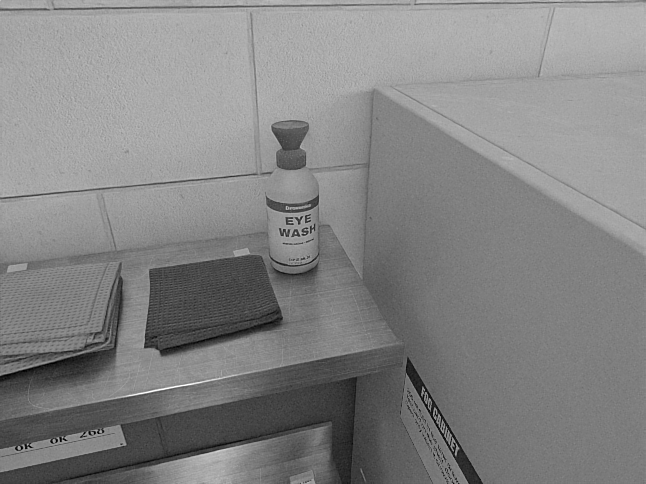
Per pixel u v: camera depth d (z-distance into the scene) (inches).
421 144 21.27
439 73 27.20
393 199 25.32
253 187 27.65
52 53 21.71
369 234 29.95
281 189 22.75
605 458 12.89
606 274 12.06
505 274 16.31
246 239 28.36
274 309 21.57
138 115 24.02
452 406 21.59
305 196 22.94
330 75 25.59
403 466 29.27
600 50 29.25
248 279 23.93
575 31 28.15
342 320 21.86
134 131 24.35
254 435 38.51
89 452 34.42
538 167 15.52
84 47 21.93
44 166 24.04
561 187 14.02
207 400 18.52
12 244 25.58
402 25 25.28
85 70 22.40
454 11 25.65
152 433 35.36
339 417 40.25
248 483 38.66
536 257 14.61
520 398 16.38
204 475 38.37
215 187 27.03
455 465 22.02
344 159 28.31
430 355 23.23
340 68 25.55
